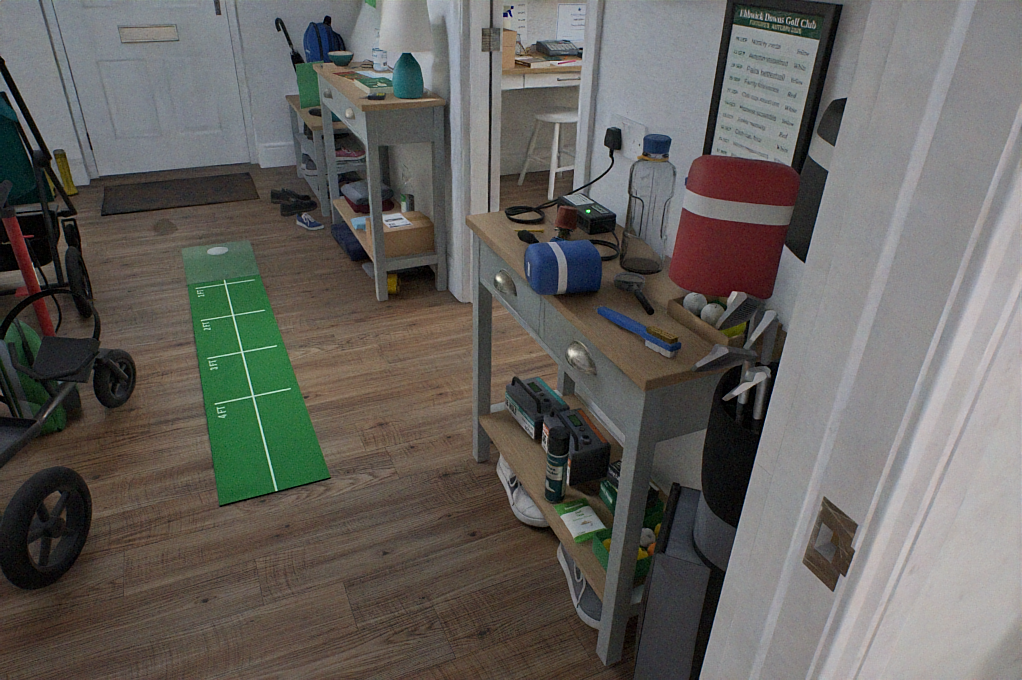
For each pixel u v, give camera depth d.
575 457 1.738
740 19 1.273
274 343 2.671
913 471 0.455
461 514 1.933
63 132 4.027
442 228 2.957
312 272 3.226
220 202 3.960
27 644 1.560
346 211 3.425
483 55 2.542
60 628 1.596
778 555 0.547
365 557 1.795
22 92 3.864
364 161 3.815
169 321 2.808
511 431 1.975
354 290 3.080
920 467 0.454
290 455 2.118
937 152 0.384
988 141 0.359
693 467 1.686
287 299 2.993
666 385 1.176
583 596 1.650
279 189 4.195
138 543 1.817
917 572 0.517
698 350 1.235
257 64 4.264
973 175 0.369
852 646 0.542
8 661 1.523
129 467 2.065
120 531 1.851
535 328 1.556
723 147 1.375
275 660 1.540
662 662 1.193
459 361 2.604
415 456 2.137
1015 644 0.746
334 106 3.099
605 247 1.620
